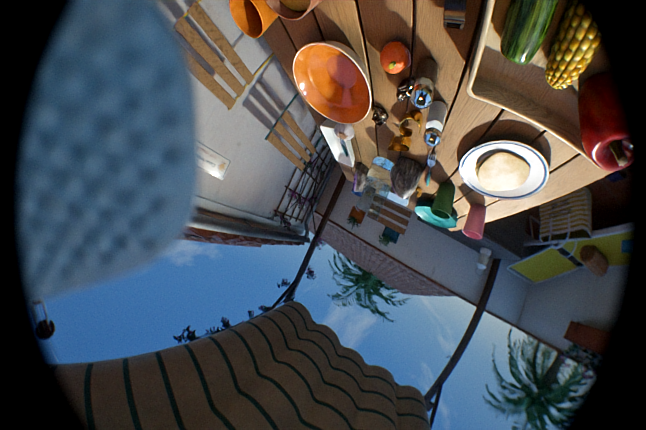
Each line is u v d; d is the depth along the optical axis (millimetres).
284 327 1184
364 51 199
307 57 233
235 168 953
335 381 862
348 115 326
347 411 617
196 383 368
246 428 309
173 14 250
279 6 126
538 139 89
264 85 882
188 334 746
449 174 339
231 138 845
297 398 602
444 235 1379
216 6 383
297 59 219
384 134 382
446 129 234
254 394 511
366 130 414
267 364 800
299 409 550
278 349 967
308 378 779
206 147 717
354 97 297
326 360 1039
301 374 782
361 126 409
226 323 1101
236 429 282
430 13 94
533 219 661
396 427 533
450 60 128
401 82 202
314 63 253
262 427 350
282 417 449
